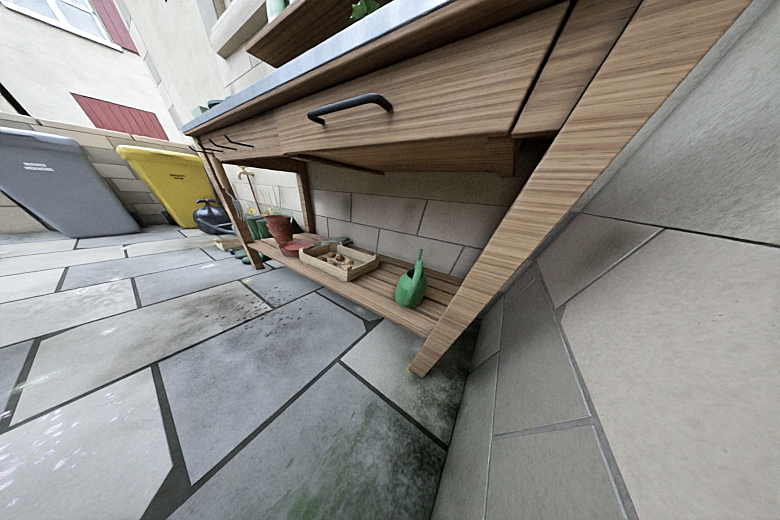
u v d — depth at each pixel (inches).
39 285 30.43
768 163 5.67
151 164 54.21
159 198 60.48
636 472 4.47
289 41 23.00
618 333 6.97
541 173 6.65
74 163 45.17
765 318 4.04
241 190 65.61
